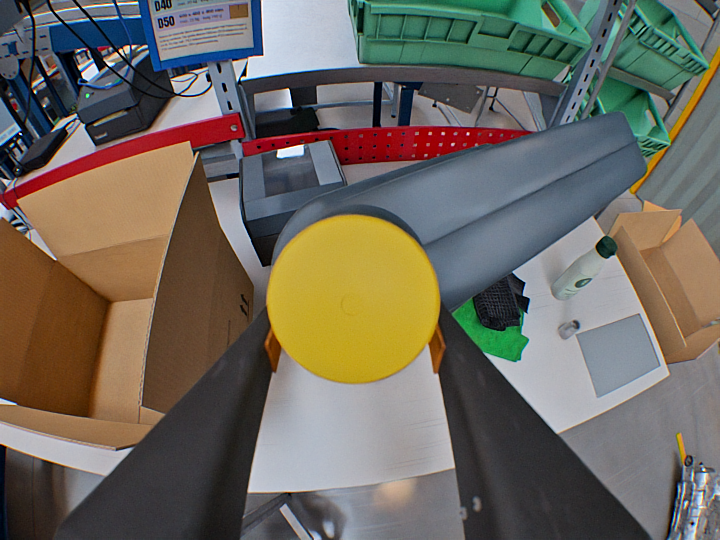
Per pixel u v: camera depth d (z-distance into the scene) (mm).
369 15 457
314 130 1204
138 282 530
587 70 571
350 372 76
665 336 527
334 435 458
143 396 174
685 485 767
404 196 122
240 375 68
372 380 76
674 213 732
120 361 503
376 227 72
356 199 126
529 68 600
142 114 589
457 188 116
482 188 114
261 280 618
